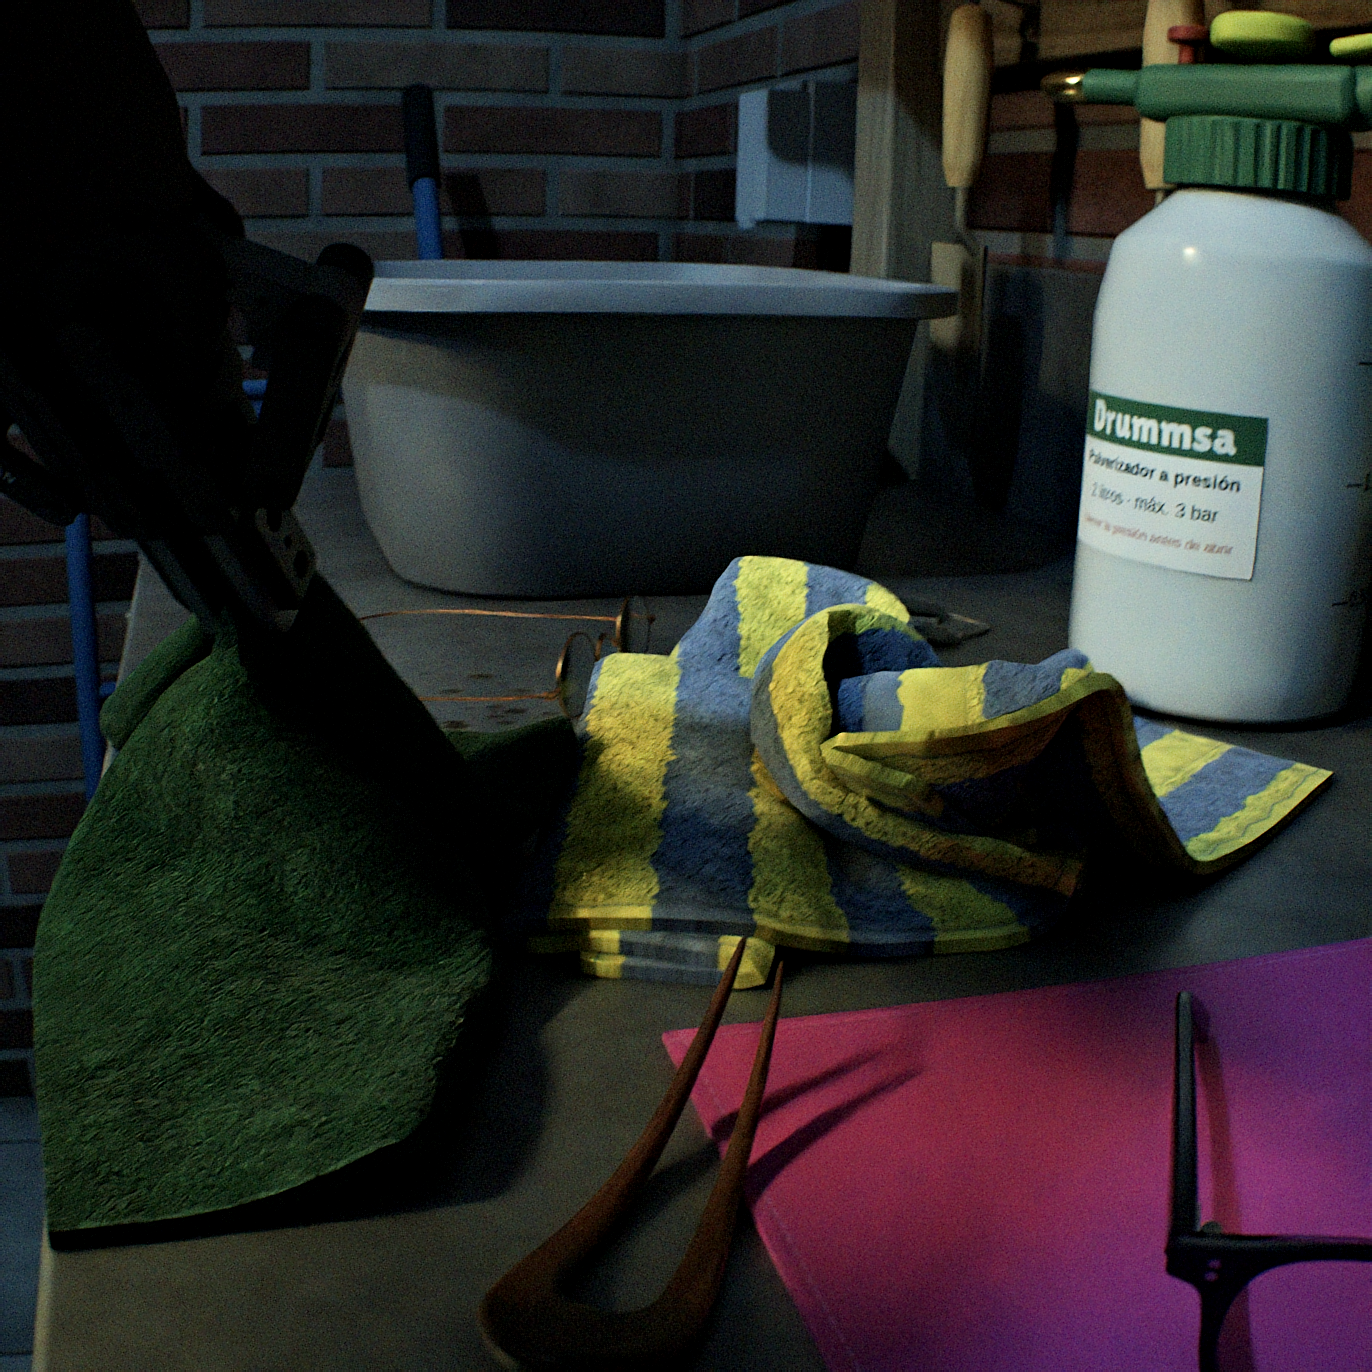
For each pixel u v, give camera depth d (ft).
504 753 1.403
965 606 2.429
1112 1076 1.059
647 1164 0.931
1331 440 1.737
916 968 1.238
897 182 3.400
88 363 0.951
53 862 5.653
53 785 5.582
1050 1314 0.807
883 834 1.288
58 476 1.063
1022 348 3.098
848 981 1.215
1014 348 3.130
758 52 4.723
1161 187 2.280
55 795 5.586
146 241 0.897
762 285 2.203
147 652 2.047
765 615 1.765
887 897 1.337
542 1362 0.711
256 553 1.148
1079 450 2.918
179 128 0.906
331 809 1.138
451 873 1.169
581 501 2.320
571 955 1.245
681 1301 0.796
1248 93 1.763
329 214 5.289
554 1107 1.025
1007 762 1.237
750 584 1.781
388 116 5.243
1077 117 2.991
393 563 2.485
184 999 1.071
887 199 3.408
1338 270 1.693
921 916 1.301
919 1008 1.157
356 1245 0.865
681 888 1.256
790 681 1.377
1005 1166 0.952
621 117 5.487
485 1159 0.961
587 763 1.421
